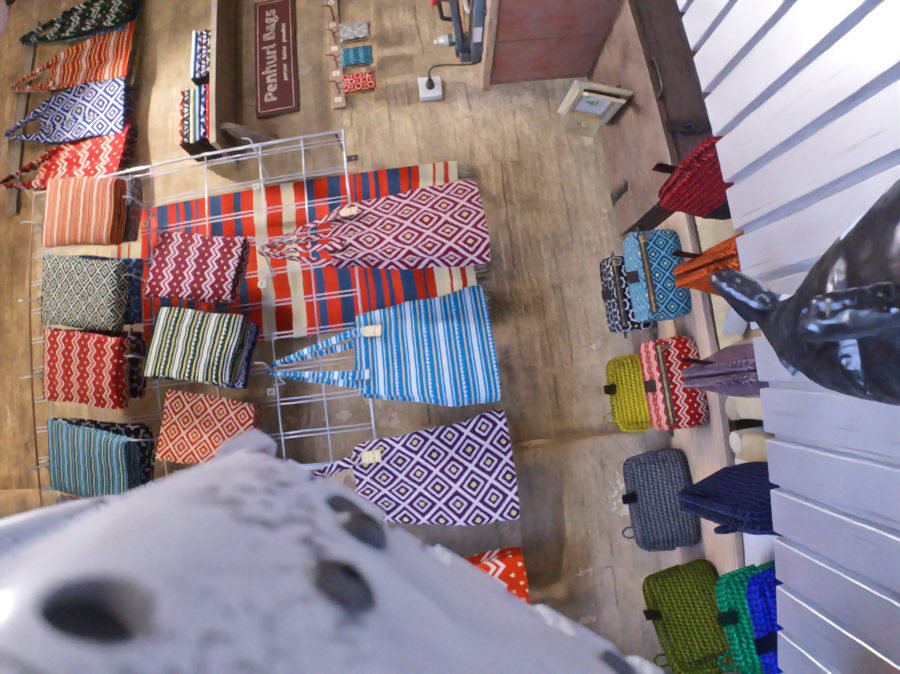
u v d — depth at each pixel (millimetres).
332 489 63
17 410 1661
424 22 1796
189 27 1818
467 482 1265
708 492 831
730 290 421
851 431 353
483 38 1507
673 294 1122
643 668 72
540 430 1649
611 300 1365
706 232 1018
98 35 1738
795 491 448
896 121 268
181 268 1377
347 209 1398
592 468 1556
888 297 189
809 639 410
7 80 1808
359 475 1294
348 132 1756
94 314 1357
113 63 1697
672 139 1181
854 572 365
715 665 946
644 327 1339
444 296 1386
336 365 1673
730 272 425
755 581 679
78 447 1318
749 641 765
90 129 1686
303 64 1785
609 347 1672
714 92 477
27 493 1561
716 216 870
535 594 1522
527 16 1384
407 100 1762
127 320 1435
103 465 1300
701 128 1177
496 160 1738
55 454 1349
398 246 1308
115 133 1684
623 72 1349
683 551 1302
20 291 1717
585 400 1655
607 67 1457
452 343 1316
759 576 681
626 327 1336
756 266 460
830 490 382
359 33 1713
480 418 1318
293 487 53
